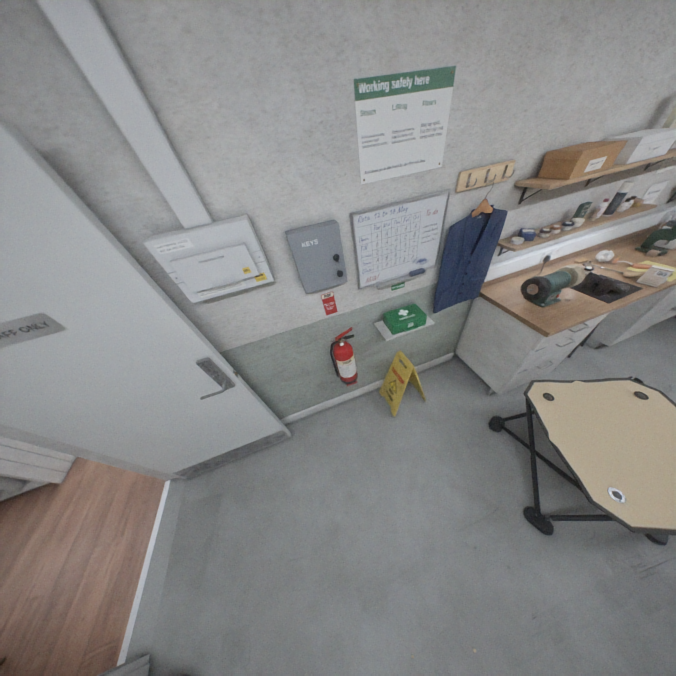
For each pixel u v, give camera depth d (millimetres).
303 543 1373
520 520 1321
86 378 907
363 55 680
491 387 1870
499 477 1489
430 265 1333
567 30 815
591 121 1086
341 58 669
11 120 549
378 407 1986
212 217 817
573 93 970
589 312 1317
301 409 1930
